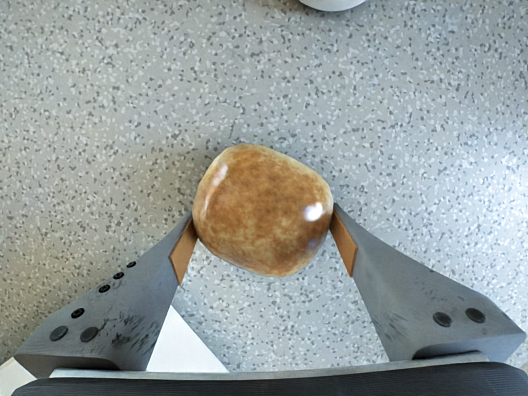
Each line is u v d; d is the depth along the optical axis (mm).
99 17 130
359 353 162
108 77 135
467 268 152
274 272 107
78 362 52
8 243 151
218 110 138
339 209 115
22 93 136
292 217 96
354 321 158
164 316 80
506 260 151
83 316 61
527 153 140
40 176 144
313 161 142
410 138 140
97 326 58
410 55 133
